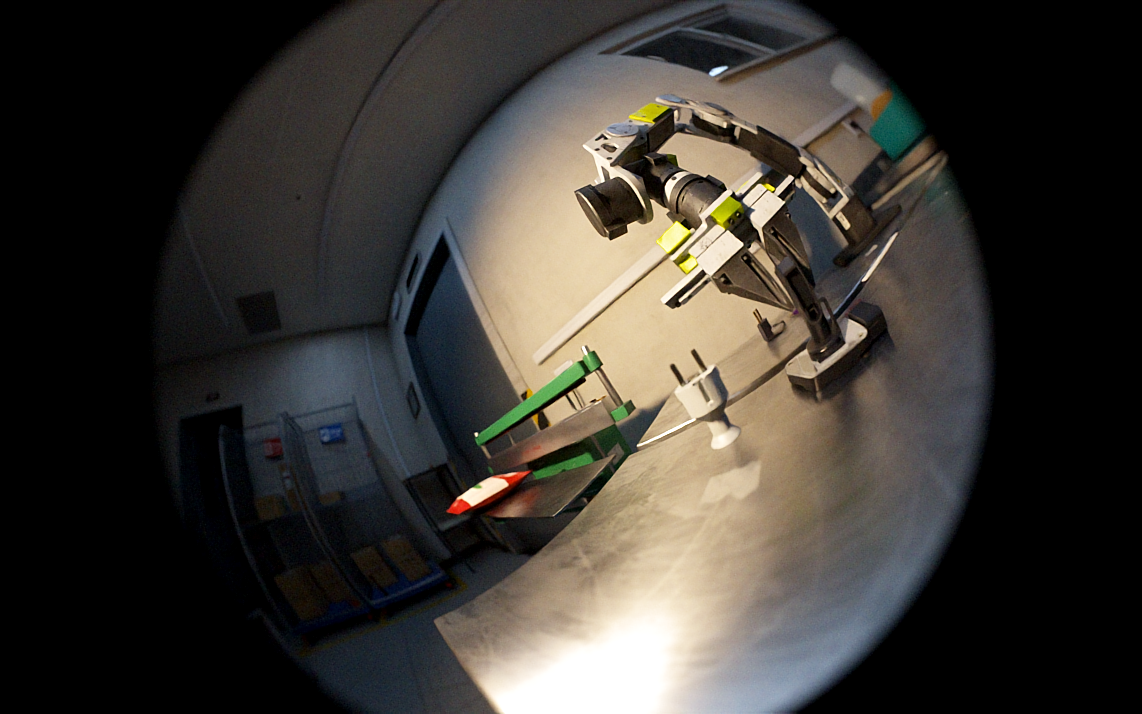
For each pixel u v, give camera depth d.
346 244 1.072
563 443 0.441
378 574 0.573
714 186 0.137
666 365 0.591
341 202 0.730
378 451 1.491
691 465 0.141
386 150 0.668
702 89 0.252
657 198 0.197
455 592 0.759
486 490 0.412
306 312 1.111
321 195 0.516
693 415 0.142
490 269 0.933
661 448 0.217
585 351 0.404
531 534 1.262
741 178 0.345
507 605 0.061
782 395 0.120
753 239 0.134
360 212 0.956
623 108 0.464
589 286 0.687
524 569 0.102
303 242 0.645
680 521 0.088
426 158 0.973
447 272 1.330
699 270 0.165
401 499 1.385
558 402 0.815
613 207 0.191
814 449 0.052
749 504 0.063
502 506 0.376
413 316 1.651
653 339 0.603
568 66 0.473
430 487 1.677
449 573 1.074
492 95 0.705
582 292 0.704
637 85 0.381
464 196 1.026
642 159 0.190
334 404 1.324
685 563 0.055
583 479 0.328
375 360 1.929
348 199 0.765
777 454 0.076
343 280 1.312
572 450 0.486
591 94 0.500
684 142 0.410
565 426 0.432
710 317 0.507
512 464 0.552
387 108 0.344
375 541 0.891
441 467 1.574
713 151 0.371
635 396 0.653
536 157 0.719
